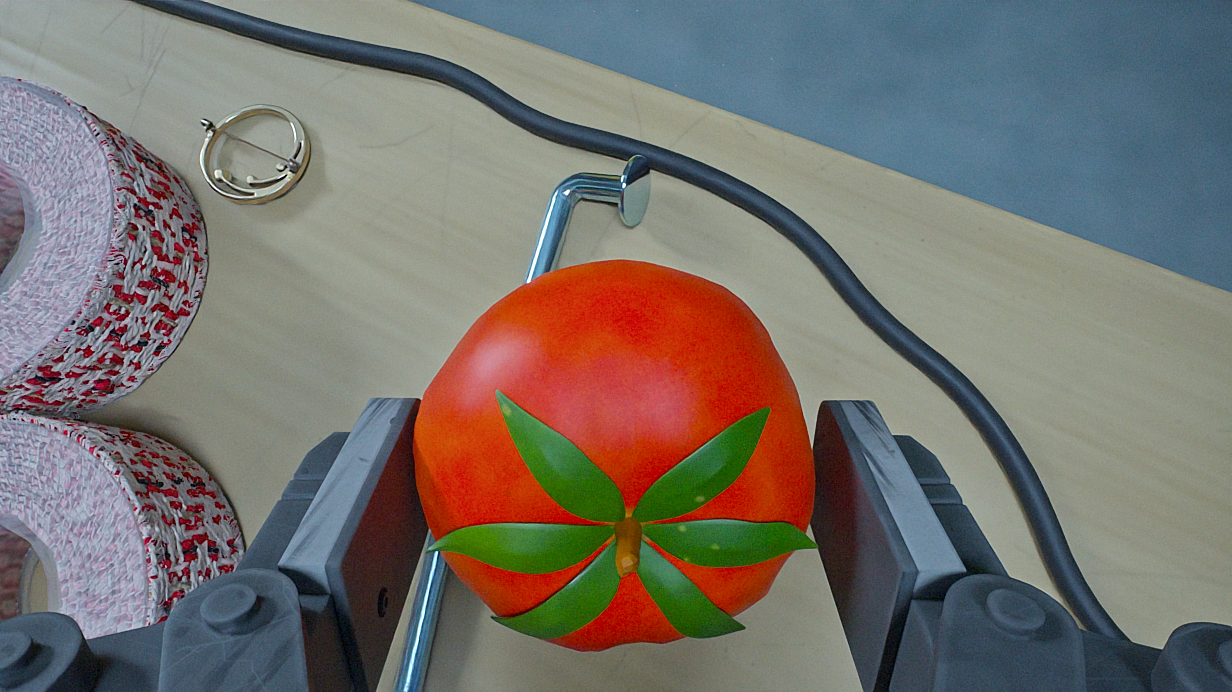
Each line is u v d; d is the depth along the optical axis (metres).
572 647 0.106
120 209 0.201
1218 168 1.090
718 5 1.201
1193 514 0.203
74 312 0.194
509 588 0.100
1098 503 0.206
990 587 0.075
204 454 0.228
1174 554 0.202
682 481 0.090
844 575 0.099
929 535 0.083
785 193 0.230
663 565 0.098
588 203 0.234
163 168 0.233
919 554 0.081
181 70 0.255
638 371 0.091
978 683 0.065
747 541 0.094
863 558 0.092
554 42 1.210
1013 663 0.067
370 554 0.089
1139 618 0.199
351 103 0.247
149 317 0.217
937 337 0.218
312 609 0.079
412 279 0.234
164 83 0.254
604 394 0.090
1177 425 0.208
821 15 1.184
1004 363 0.215
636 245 0.230
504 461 0.091
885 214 0.226
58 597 0.222
